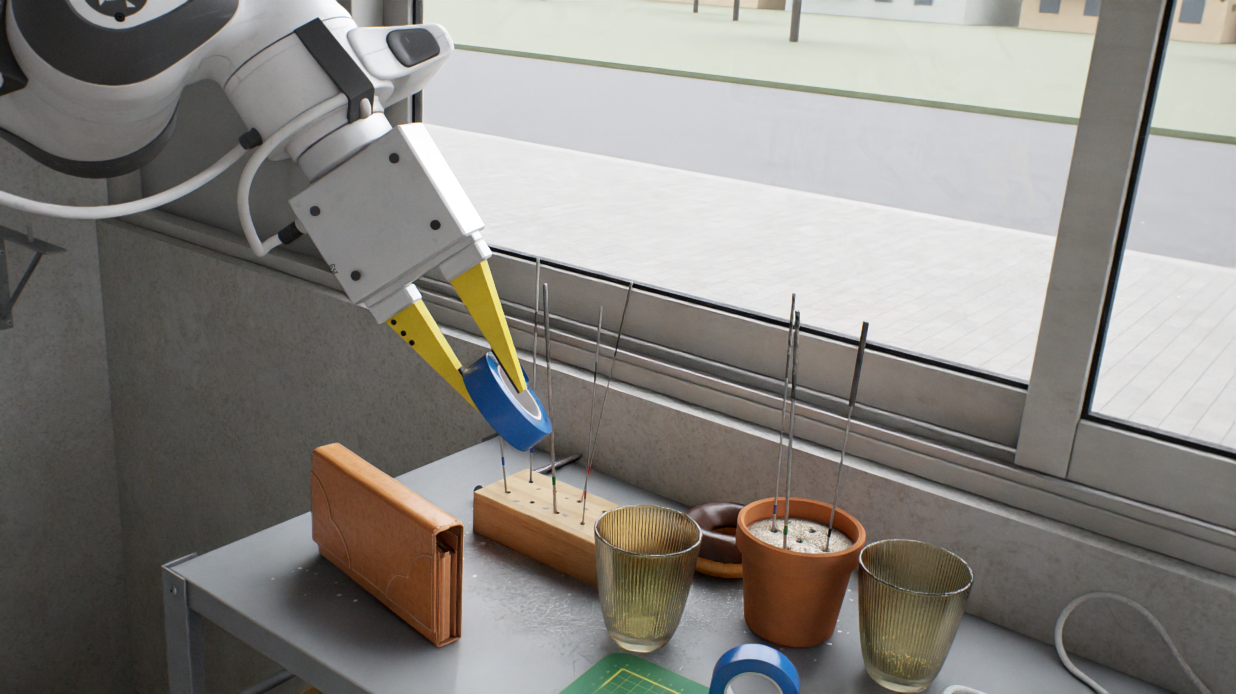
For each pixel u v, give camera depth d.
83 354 1.813
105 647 1.976
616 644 0.891
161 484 1.826
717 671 0.779
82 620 1.927
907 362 1.055
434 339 0.687
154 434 1.806
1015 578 0.959
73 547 1.880
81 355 1.810
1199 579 0.869
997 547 0.963
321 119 0.642
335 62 0.628
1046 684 0.877
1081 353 0.918
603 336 1.268
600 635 0.902
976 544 0.975
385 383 1.421
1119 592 0.907
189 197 1.704
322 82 0.630
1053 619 0.946
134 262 1.730
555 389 1.242
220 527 1.742
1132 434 0.909
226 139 1.615
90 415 1.848
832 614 0.900
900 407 1.069
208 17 0.600
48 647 1.887
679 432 1.149
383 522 0.889
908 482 1.009
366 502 0.903
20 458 1.769
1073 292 0.911
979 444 1.021
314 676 0.854
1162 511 0.930
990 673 0.886
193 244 1.664
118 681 2.015
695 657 0.881
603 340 1.269
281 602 0.919
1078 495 0.937
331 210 0.666
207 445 1.714
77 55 0.569
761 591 0.894
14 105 0.645
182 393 1.726
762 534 0.918
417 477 1.160
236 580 0.946
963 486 0.994
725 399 1.132
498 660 0.861
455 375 0.691
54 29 0.564
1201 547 0.882
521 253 1.343
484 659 0.861
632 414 1.182
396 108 1.404
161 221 1.700
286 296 1.510
